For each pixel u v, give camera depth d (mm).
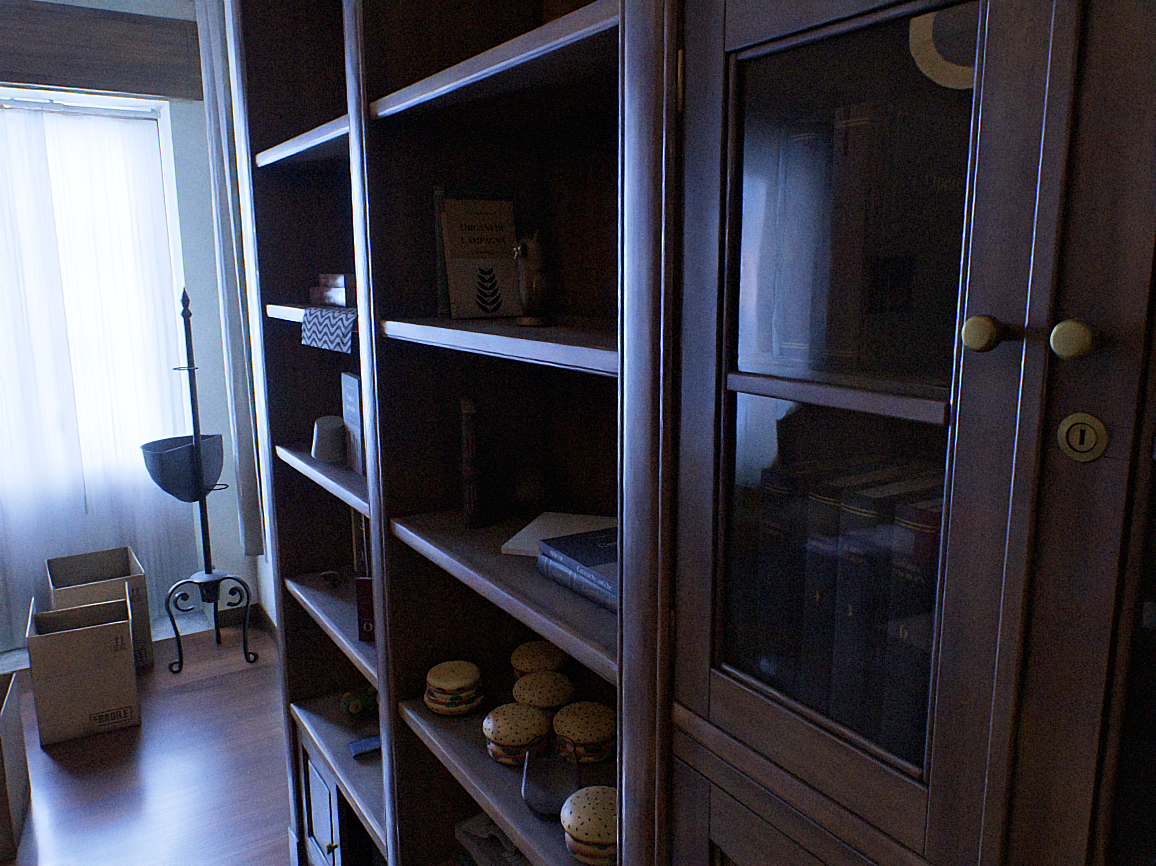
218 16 3321
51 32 3503
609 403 1547
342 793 2112
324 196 2227
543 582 1263
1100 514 530
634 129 850
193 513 4415
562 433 1692
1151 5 479
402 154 1498
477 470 1503
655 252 844
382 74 1459
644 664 931
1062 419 544
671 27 795
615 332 1197
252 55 2087
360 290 1552
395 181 1499
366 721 2284
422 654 1665
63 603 3610
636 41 833
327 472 1948
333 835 2172
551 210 1642
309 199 2208
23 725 3348
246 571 4279
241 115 2136
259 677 3729
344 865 2145
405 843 1708
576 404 1639
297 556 2331
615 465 1551
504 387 1673
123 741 3231
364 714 2306
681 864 935
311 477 1995
